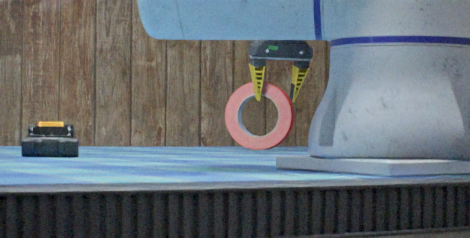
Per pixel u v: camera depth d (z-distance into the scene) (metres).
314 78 2.475
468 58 1.049
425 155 1.012
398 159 1.018
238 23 1.091
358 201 0.914
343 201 0.907
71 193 0.794
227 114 2.084
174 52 2.312
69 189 0.798
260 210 0.870
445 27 1.038
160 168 1.136
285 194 0.881
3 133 2.135
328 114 1.081
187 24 1.097
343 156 1.044
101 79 2.234
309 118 2.468
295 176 0.983
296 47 2.038
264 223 0.871
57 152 1.451
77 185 0.830
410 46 1.035
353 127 1.038
